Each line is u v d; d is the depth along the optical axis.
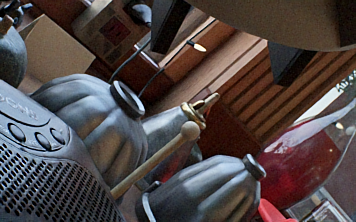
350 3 0.097
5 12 0.413
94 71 0.712
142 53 0.741
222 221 0.439
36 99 0.387
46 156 0.235
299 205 4.218
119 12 0.647
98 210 0.246
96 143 0.370
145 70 0.753
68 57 0.513
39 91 0.403
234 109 0.771
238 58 0.738
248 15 0.108
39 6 0.638
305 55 0.137
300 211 4.175
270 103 0.794
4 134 0.215
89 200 0.245
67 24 0.667
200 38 0.754
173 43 0.784
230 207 0.439
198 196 0.441
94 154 0.369
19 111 0.242
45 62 0.499
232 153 0.812
